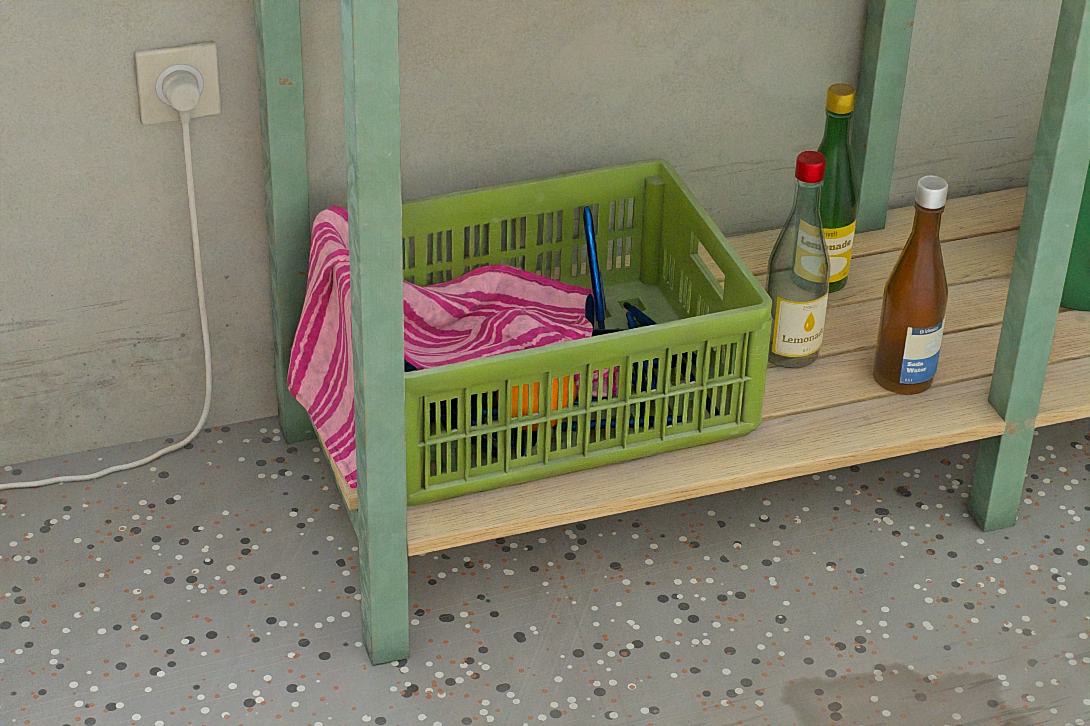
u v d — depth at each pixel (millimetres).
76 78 2256
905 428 2351
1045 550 2440
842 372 2427
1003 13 2596
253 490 2487
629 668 2278
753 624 2335
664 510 2477
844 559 2420
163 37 2261
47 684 2240
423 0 2334
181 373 2515
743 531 2452
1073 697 2262
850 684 2268
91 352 2459
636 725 2215
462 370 2138
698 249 2611
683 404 2277
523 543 2427
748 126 2572
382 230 1955
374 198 1933
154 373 2503
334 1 2300
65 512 2449
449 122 2434
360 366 2048
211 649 2285
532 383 2188
